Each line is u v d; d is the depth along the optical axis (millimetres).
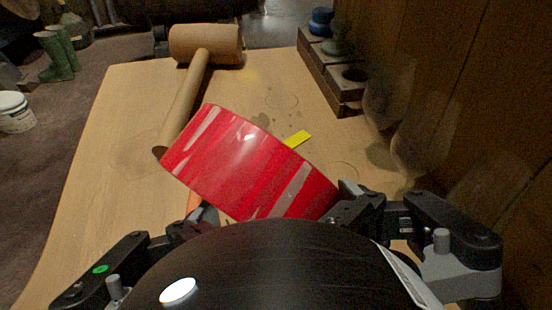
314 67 601
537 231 271
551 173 251
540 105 252
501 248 80
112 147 458
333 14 611
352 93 492
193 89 515
